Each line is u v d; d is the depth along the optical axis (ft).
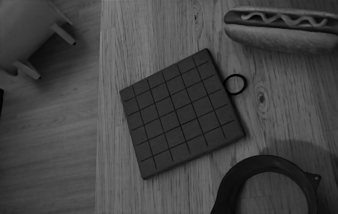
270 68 1.612
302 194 1.368
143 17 2.015
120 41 2.011
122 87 1.884
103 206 1.664
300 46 1.488
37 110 6.224
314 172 1.381
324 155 1.391
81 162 5.472
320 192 1.347
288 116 1.500
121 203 1.635
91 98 5.873
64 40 6.636
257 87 1.601
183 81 1.721
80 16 6.719
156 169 1.601
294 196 1.376
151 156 1.634
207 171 1.541
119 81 1.906
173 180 1.583
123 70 1.924
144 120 1.721
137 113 1.751
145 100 1.762
